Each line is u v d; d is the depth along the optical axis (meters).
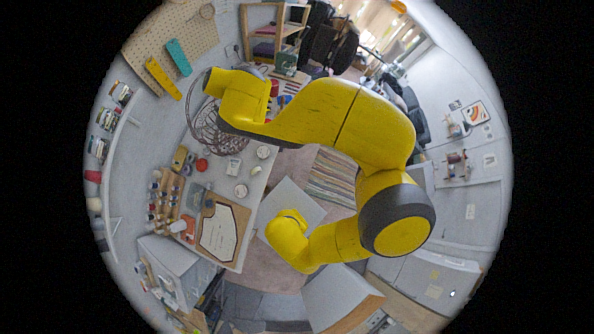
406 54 1.175
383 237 0.078
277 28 0.359
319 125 0.129
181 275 0.187
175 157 0.411
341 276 0.892
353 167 1.504
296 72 0.645
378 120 0.093
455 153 0.602
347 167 1.482
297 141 0.167
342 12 0.860
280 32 0.390
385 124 0.092
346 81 0.106
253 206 0.494
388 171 0.125
